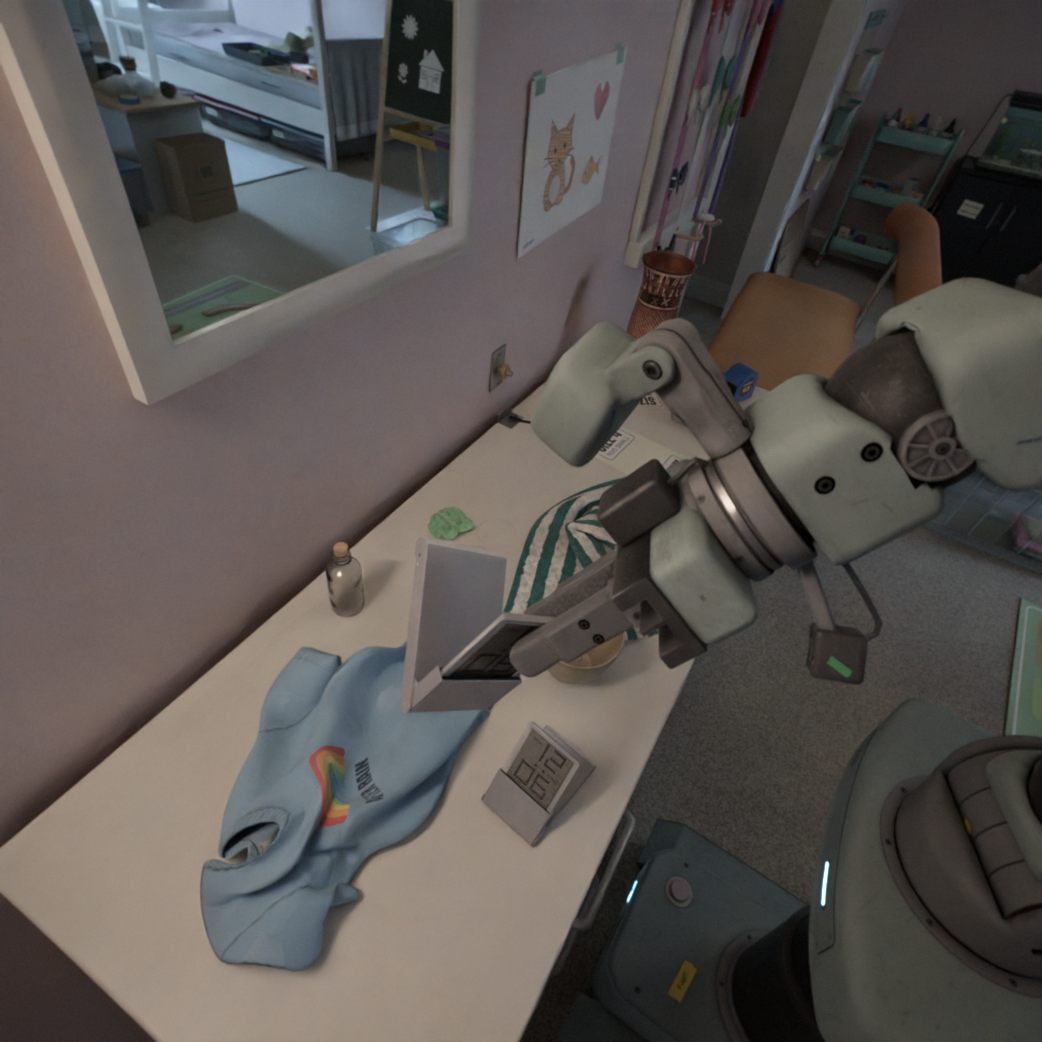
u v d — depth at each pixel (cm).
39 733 54.1
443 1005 49.0
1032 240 354.2
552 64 78.5
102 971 48.1
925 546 223.7
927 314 25.5
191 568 61.2
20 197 37.1
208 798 57.5
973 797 56.7
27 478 44.0
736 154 305.7
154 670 62.7
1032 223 350.3
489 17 65.0
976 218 360.5
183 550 59.3
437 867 55.8
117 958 48.7
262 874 48.4
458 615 38.9
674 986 100.4
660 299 111.4
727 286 342.1
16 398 41.3
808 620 191.9
